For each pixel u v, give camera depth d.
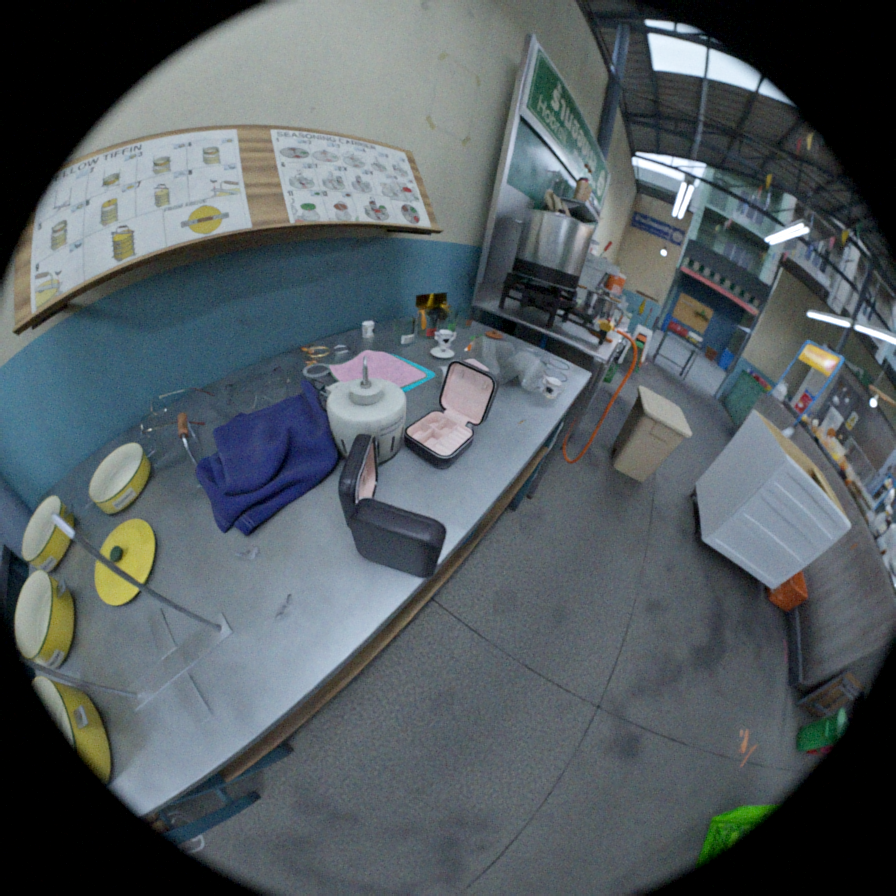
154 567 0.205
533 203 0.958
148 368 0.356
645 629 0.932
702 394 3.906
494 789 0.457
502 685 0.764
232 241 0.379
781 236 1.009
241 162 0.235
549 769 0.508
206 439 0.382
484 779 0.488
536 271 0.898
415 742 0.577
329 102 0.277
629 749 0.522
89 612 0.107
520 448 0.497
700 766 0.346
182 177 0.166
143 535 0.216
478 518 0.373
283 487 0.334
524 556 1.190
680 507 1.567
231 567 0.249
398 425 0.383
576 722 0.646
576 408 1.041
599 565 1.187
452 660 0.821
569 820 0.325
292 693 0.173
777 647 0.680
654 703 0.658
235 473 0.301
